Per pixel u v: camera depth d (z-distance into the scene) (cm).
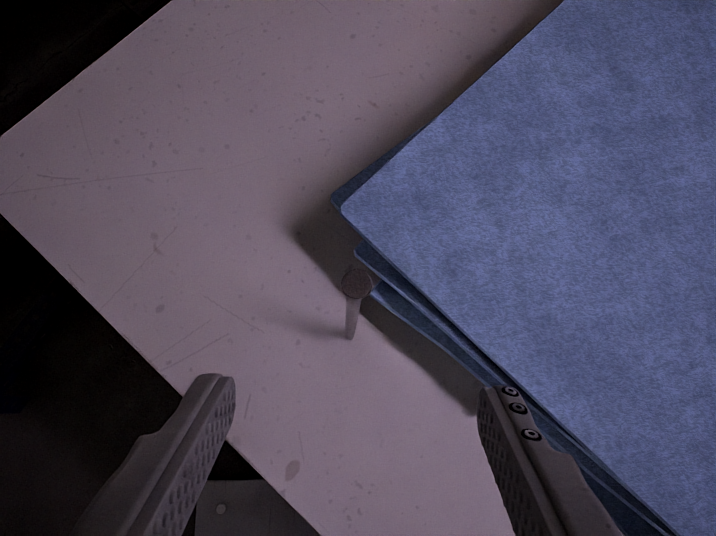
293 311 33.1
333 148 36.2
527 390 26.9
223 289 33.3
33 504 98.2
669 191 30.3
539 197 29.9
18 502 98.2
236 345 32.4
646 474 26.0
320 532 29.8
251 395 31.6
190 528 98.1
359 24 39.0
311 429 31.2
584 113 31.5
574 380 27.1
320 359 32.3
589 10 33.5
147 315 32.7
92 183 34.9
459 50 38.7
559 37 32.8
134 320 32.6
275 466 30.6
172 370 31.8
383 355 32.6
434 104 37.4
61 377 104.5
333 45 38.4
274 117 36.7
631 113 31.6
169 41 38.0
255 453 30.8
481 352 28.1
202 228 34.3
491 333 27.7
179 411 13.5
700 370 27.6
